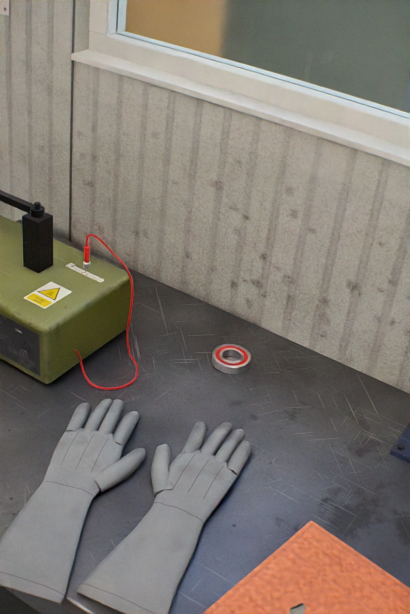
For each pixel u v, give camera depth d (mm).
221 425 1314
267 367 1491
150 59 1534
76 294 1395
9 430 1281
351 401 1432
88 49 1606
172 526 1122
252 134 1428
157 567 1064
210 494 1178
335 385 1466
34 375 1372
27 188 1825
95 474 1189
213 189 1531
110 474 1193
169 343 1522
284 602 1055
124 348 1494
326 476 1269
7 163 1826
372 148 1304
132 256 1730
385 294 1420
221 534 1149
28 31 1615
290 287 1531
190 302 1646
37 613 1755
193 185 1553
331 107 1369
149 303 1627
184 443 1300
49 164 1750
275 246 1508
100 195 1704
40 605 1153
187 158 1533
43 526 1099
